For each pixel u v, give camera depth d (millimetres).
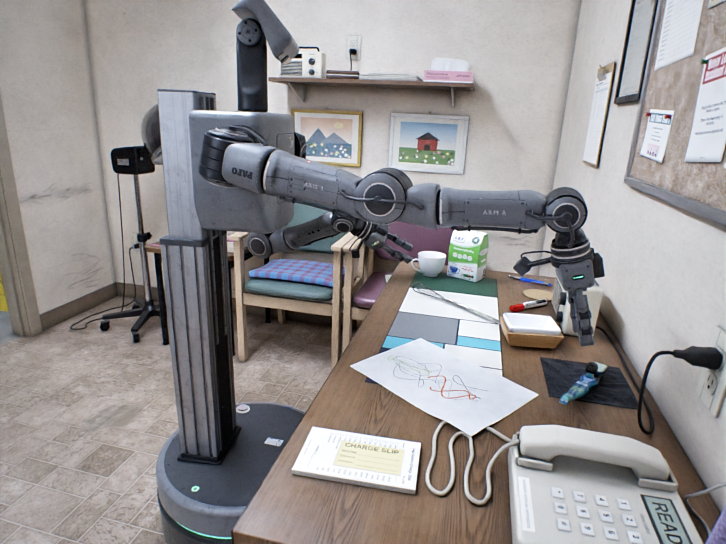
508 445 658
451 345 1055
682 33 907
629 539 519
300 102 2573
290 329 2868
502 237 2545
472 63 2323
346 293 2208
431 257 1564
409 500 616
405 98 2444
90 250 2967
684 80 880
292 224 2672
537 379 930
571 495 583
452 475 655
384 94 2462
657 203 982
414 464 670
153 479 1639
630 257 1114
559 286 1238
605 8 1636
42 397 2064
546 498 577
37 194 2548
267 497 609
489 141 2414
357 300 2201
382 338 1076
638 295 1033
